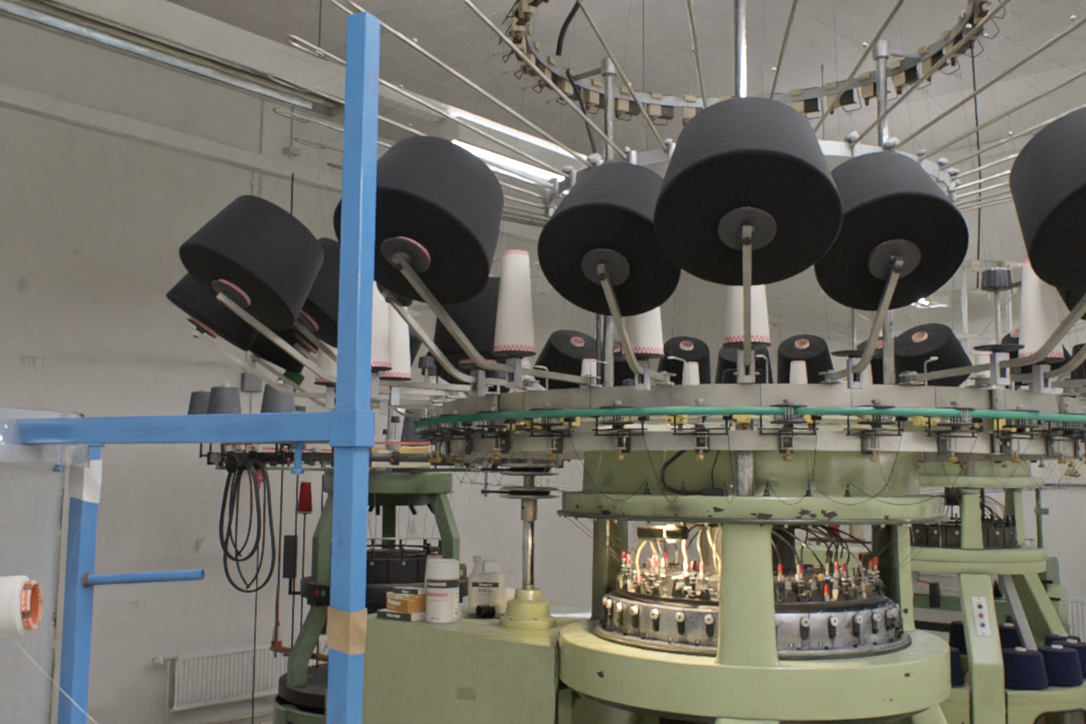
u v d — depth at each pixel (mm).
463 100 7787
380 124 8337
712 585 2437
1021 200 1477
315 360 2682
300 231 1944
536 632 2830
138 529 6881
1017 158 1503
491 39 6692
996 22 6379
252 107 7741
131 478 6866
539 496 2916
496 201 1625
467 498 9152
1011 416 1939
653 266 1664
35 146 6530
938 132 8567
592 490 2542
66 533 6527
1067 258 1464
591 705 2864
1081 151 1394
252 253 1875
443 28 6533
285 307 1921
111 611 6711
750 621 2190
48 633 6408
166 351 7107
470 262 1587
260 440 1217
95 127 6760
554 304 10196
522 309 1816
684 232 1446
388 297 1894
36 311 6473
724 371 3704
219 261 1881
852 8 6206
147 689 6860
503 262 1839
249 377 7523
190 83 7368
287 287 1913
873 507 2248
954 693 4797
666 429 3024
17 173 6437
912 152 9098
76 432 1352
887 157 1627
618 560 2897
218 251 1862
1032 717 4742
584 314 10537
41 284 6505
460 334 1701
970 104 7921
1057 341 1560
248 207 1927
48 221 6562
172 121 7245
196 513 7200
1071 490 8248
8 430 1400
